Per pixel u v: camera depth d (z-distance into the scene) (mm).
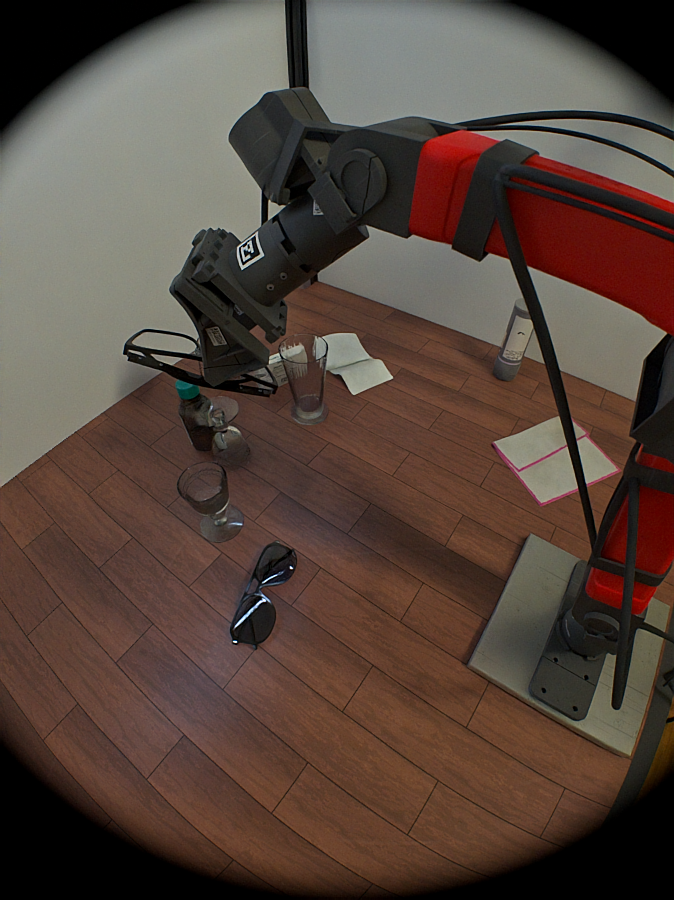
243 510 613
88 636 482
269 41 651
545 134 589
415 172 219
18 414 611
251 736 418
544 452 691
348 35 641
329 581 541
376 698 447
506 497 632
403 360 860
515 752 406
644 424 219
